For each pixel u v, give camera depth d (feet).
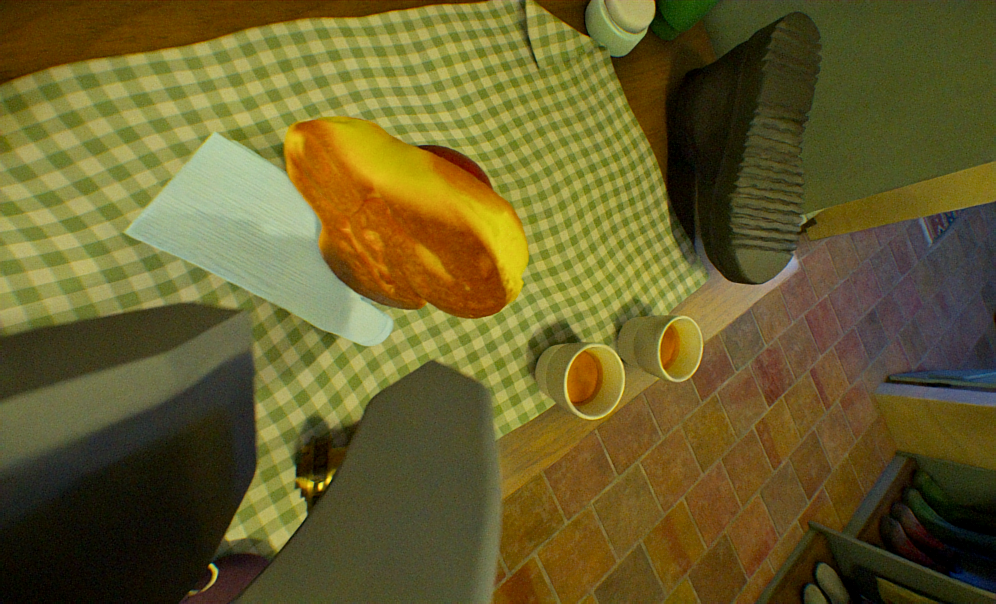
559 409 1.217
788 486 5.892
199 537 0.293
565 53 1.318
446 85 1.173
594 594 4.372
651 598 4.671
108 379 0.189
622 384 1.073
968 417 6.145
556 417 1.209
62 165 0.807
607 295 1.327
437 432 0.214
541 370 1.124
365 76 1.077
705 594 5.012
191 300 0.865
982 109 1.208
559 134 1.328
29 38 0.810
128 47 0.875
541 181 1.273
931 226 8.677
